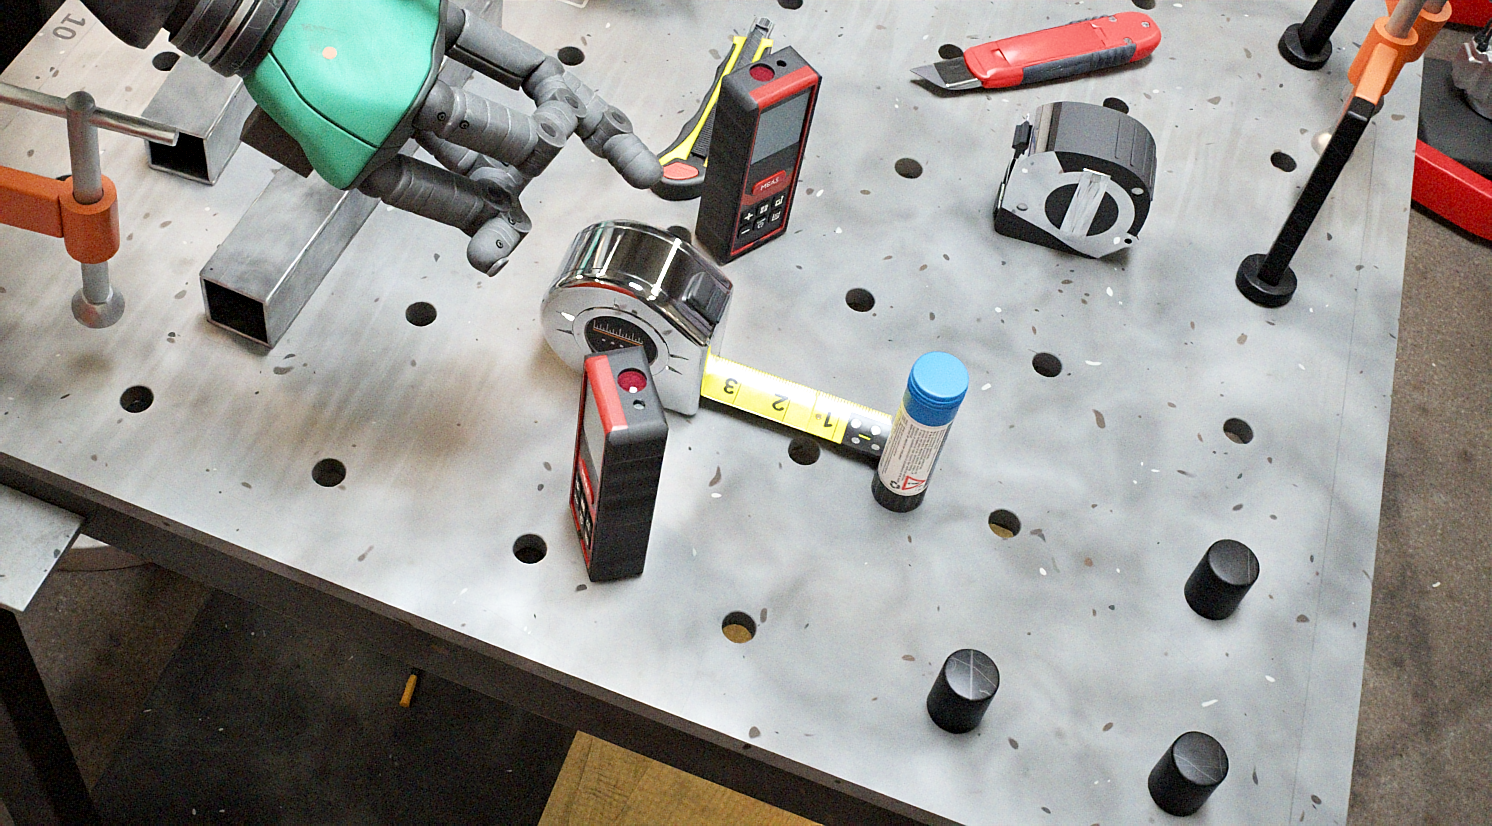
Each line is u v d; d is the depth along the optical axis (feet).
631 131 2.331
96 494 2.571
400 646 2.617
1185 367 2.925
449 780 4.545
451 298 2.850
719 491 2.673
